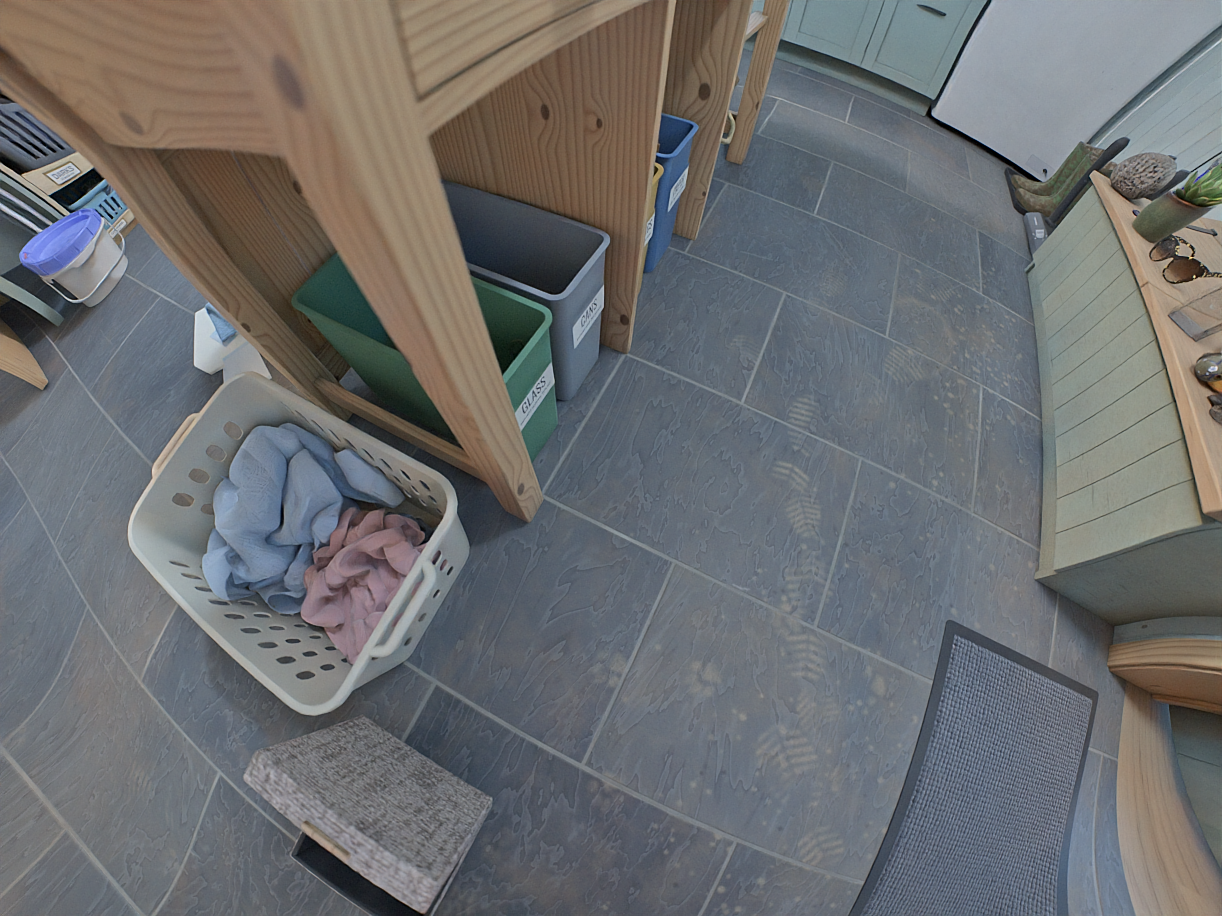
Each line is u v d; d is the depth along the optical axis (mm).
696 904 586
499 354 800
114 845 528
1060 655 730
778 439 916
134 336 1021
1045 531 827
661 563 810
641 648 749
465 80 220
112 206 1147
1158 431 533
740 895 590
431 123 217
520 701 711
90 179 1150
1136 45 959
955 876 565
